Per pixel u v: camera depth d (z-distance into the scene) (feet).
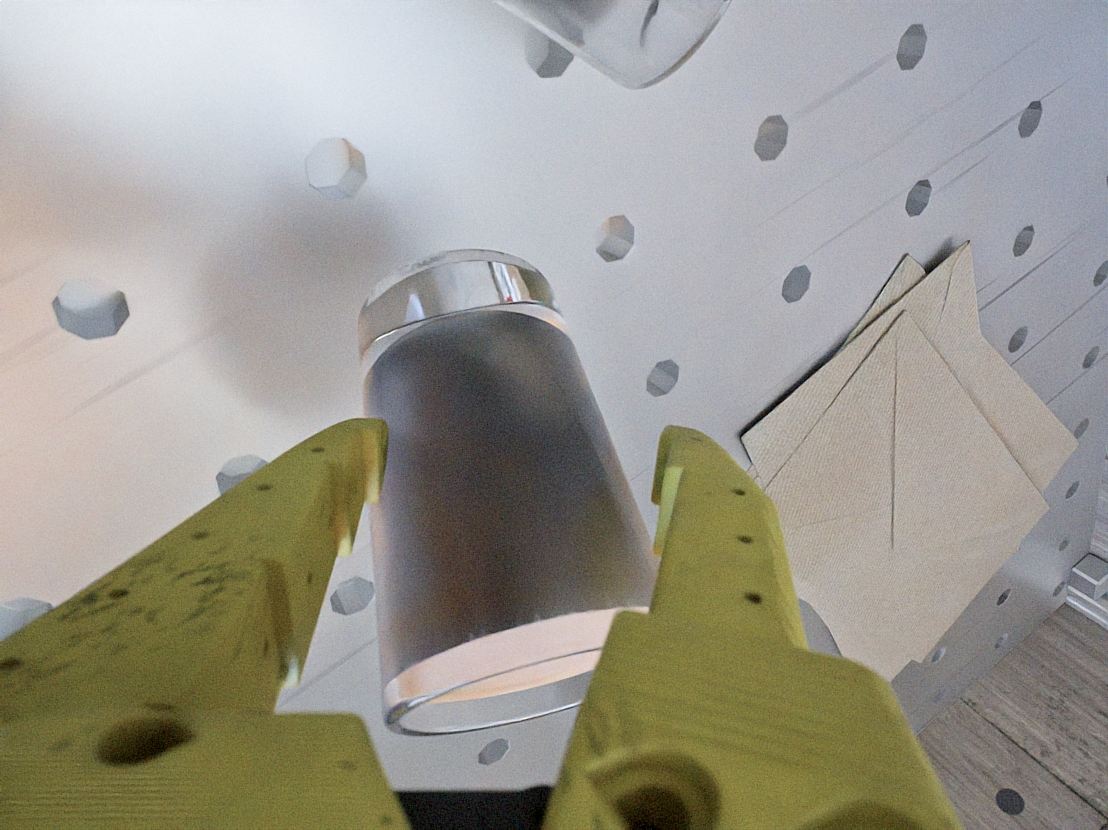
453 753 0.854
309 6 0.467
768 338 0.809
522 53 0.545
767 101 0.671
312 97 0.490
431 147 0.542
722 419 0.830
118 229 0.469
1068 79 0.868
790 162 0.716
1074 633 1.621
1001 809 1.442
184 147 0.467
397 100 0.516
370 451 0.333
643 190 0.648
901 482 1.049
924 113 0.776
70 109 0.431
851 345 0.871
